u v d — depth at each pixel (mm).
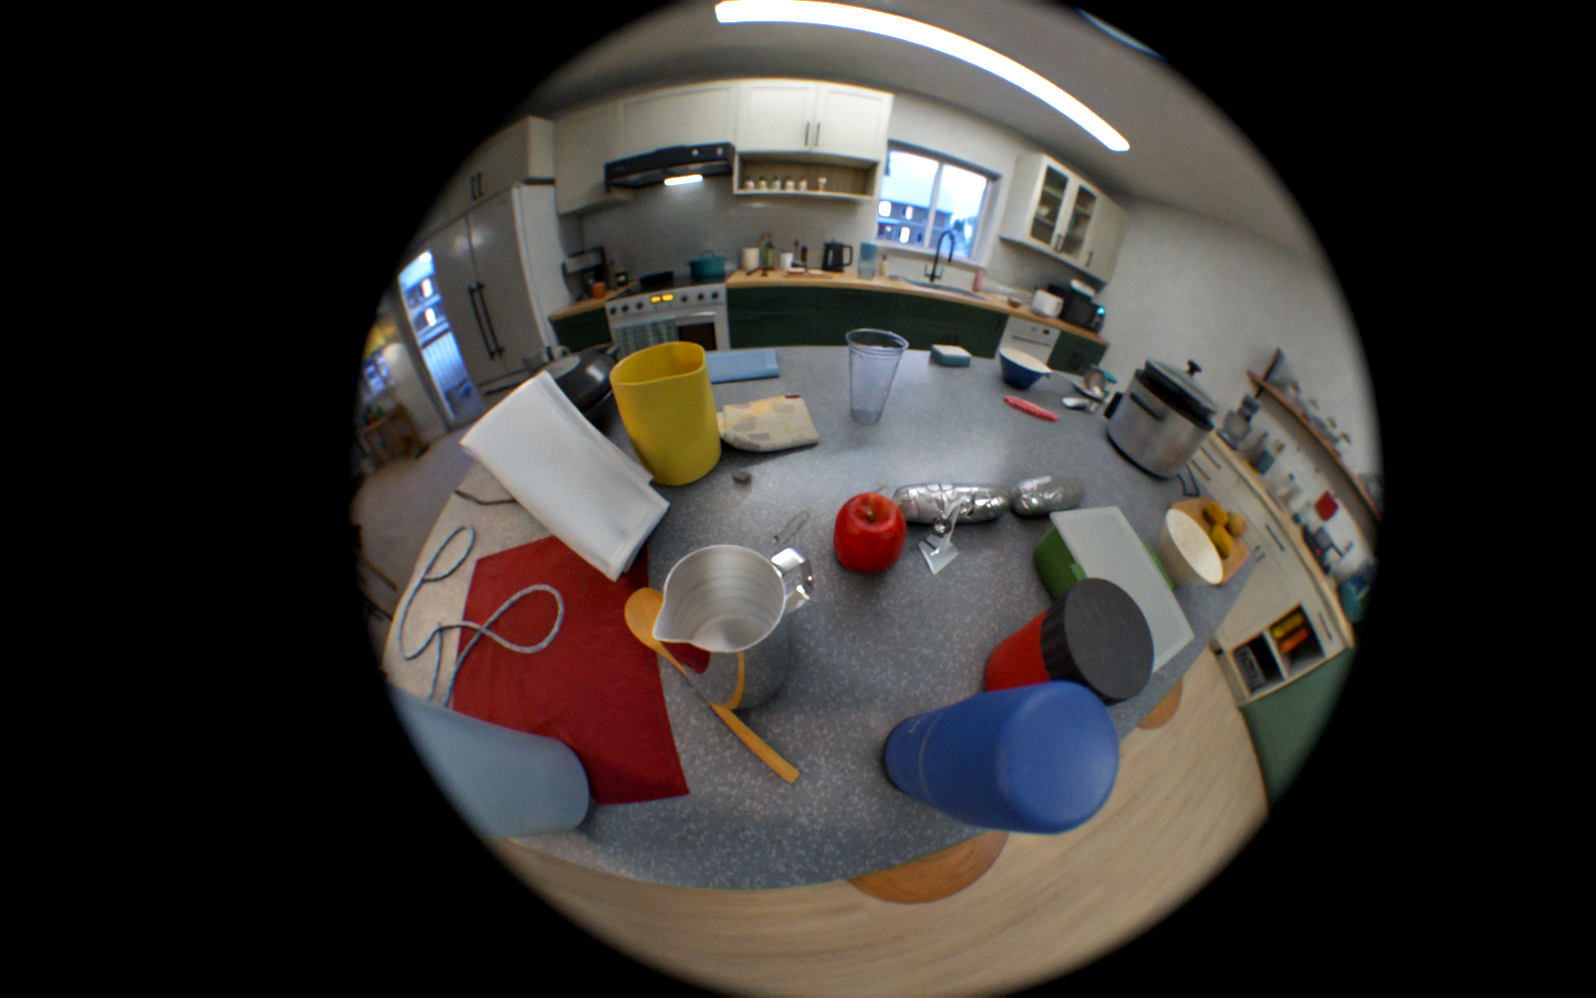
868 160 1250
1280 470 877
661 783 145
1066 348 2226
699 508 343
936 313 1856
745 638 246
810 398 545
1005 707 89
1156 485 537
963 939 301
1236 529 399
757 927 313
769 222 1625
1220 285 1026
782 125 981
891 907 422
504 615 184
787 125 988
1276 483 914
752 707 209
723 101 768
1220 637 1009
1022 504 384
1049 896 379
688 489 360
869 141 1147
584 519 225
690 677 174
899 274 2119
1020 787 62
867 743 201
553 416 219
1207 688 903
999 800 62
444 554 186
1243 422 972
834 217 1701
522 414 193
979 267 2059
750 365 601
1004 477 460
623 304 1256
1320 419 526
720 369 579
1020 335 2072
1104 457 570
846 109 966
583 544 217
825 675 239
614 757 145
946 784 89
